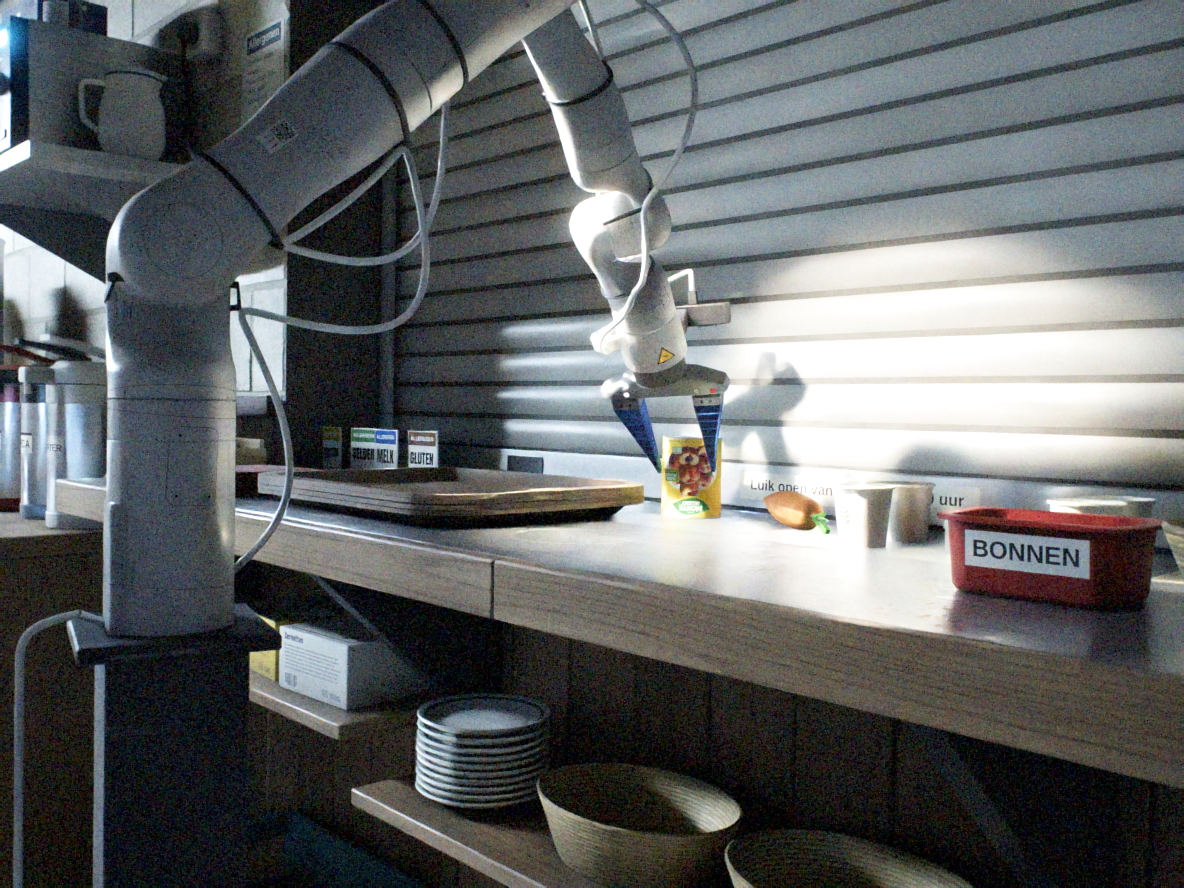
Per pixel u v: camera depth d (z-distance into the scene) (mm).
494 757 1248
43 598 1924
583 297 1719
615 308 1222
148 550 798
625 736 1321
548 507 1285
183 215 786
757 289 1468
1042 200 1183
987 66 1230
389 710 1433
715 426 1321
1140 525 782
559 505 1297
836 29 1382
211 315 871
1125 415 1121
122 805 786
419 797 1314
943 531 1270
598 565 959
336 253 2031
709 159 1529
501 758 1250
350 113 839
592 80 1046
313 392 2007
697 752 1236
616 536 1179
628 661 1317
